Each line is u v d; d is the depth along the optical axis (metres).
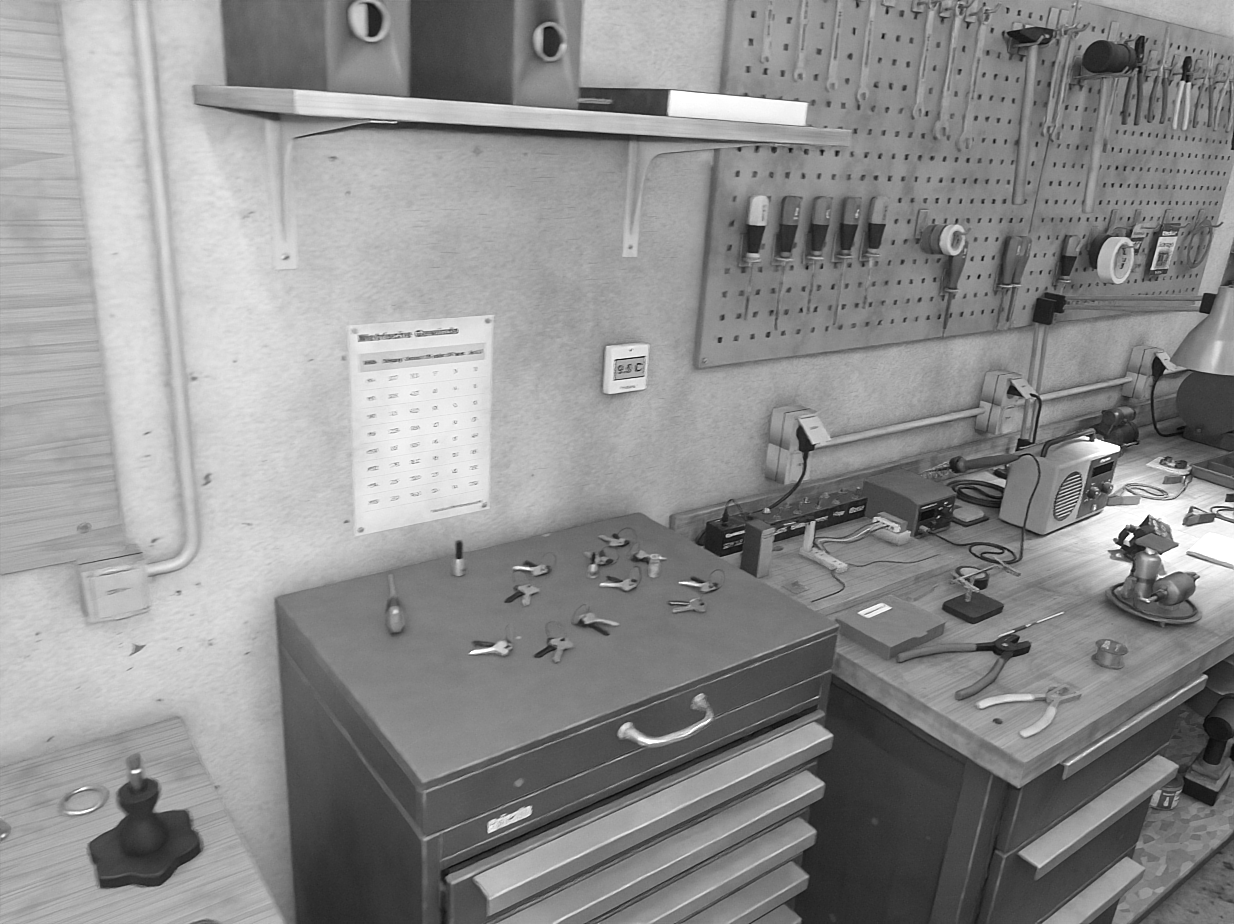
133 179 1.015
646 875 1.103
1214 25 2.255
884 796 1.467
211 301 1.101
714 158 1.474
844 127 1.607
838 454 1.906
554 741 1.015
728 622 1.258
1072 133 2.018
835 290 1.724
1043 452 1.854
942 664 1.387
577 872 1.024
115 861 0.978
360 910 1.157
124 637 1.164
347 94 0.811
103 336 1.045
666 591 1.330
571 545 1.453
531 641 1.181
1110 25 1.975
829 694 1.527
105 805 1.076
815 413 1.732
